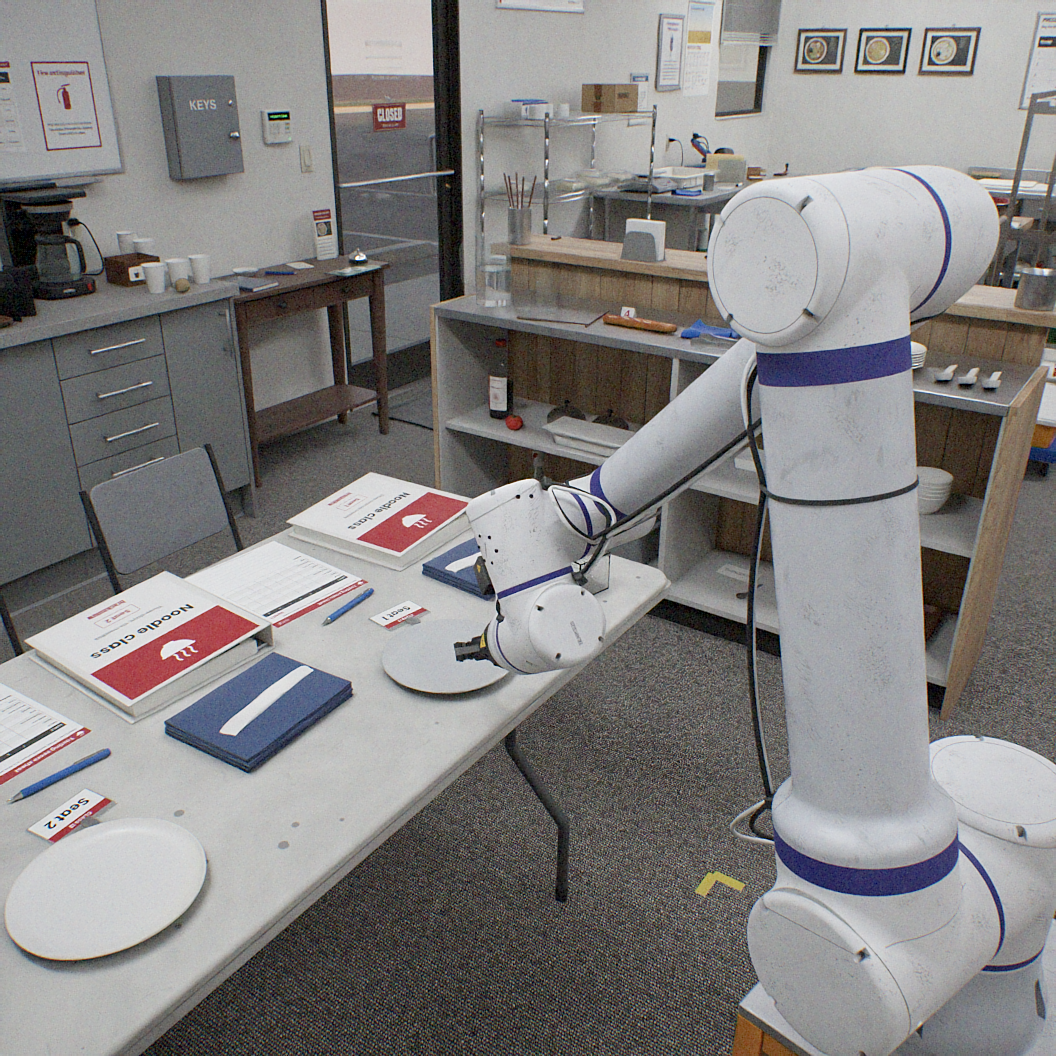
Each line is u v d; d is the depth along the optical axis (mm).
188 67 3827
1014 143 7547
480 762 2557
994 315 2618
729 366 1013
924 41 7631
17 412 2983
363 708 1516
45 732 1457
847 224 698
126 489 2212
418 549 1965
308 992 1928
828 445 757
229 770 1383
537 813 2386
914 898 827
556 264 3382
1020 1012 1019
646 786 2477
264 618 1755
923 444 2892
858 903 832
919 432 2886
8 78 3280
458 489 3589
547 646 1166
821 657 808
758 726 918
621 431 3175
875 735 810
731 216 744
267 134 4179
